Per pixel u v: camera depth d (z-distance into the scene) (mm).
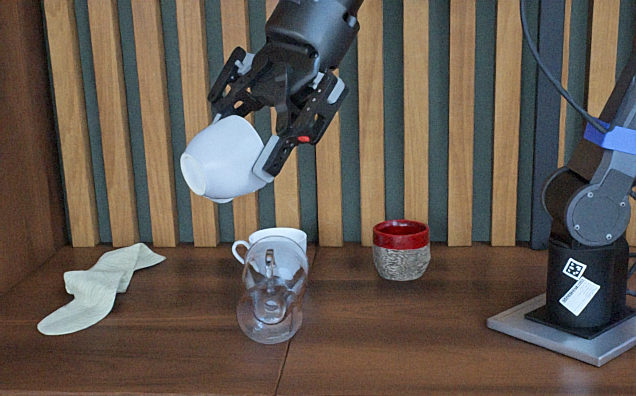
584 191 796
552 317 862
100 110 1132
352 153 1146
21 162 1066
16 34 1055
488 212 1152
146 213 1197
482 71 1101
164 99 1126
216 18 1113
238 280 1044
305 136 704
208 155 707
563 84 1069
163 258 1121
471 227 1132
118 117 1133
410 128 1102
